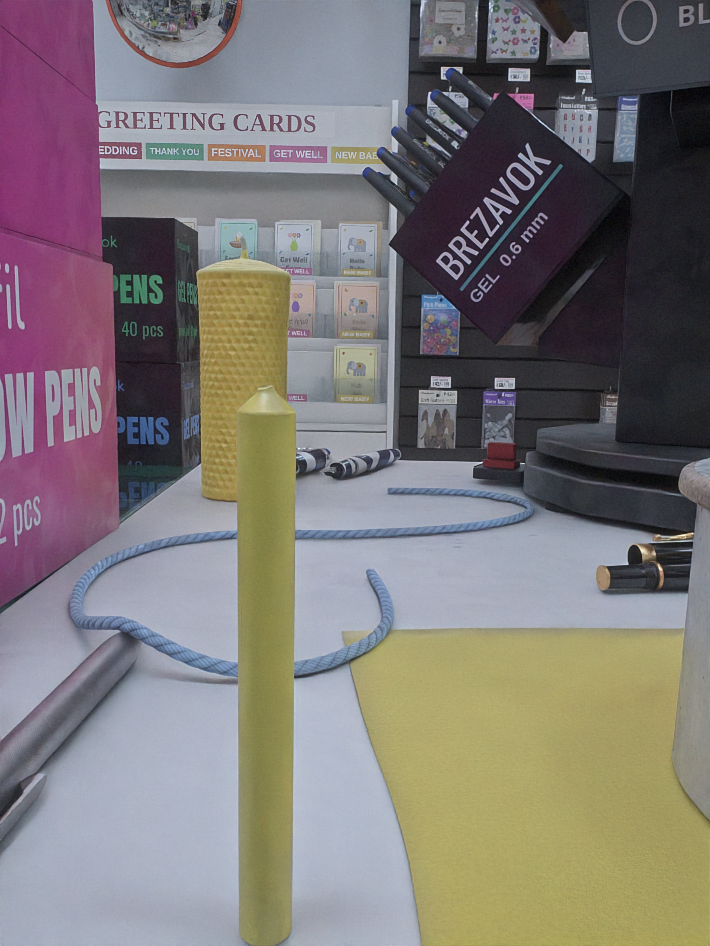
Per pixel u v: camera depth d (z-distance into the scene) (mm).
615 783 187
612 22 398
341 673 249
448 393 2638
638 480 472
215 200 2703
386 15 2626
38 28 332
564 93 2645
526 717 220
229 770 191
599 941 137
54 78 349
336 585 339
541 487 511
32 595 317
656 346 491
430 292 2743
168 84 2659
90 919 141
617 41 403
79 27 375
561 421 2809
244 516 125
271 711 129
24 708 221
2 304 296
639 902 147
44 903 145
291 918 139
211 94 2663
